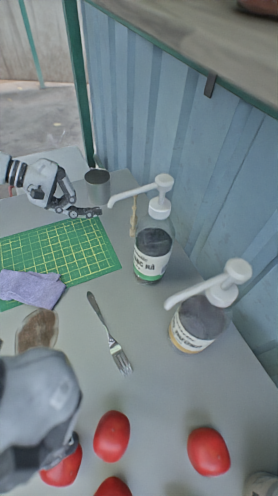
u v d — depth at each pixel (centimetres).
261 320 57.0
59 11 274.3
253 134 45.5
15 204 71.0
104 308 52.0
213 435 35.0
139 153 94.7
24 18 263.7
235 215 54.1
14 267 57.5
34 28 287.7
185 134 65.6
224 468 32.8
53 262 58.5
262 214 46.8
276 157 40.3
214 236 64.4
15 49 305.5
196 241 78.5
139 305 52.6
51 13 276.0
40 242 62.2
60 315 50.8
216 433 35.4
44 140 241.4
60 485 31.9
